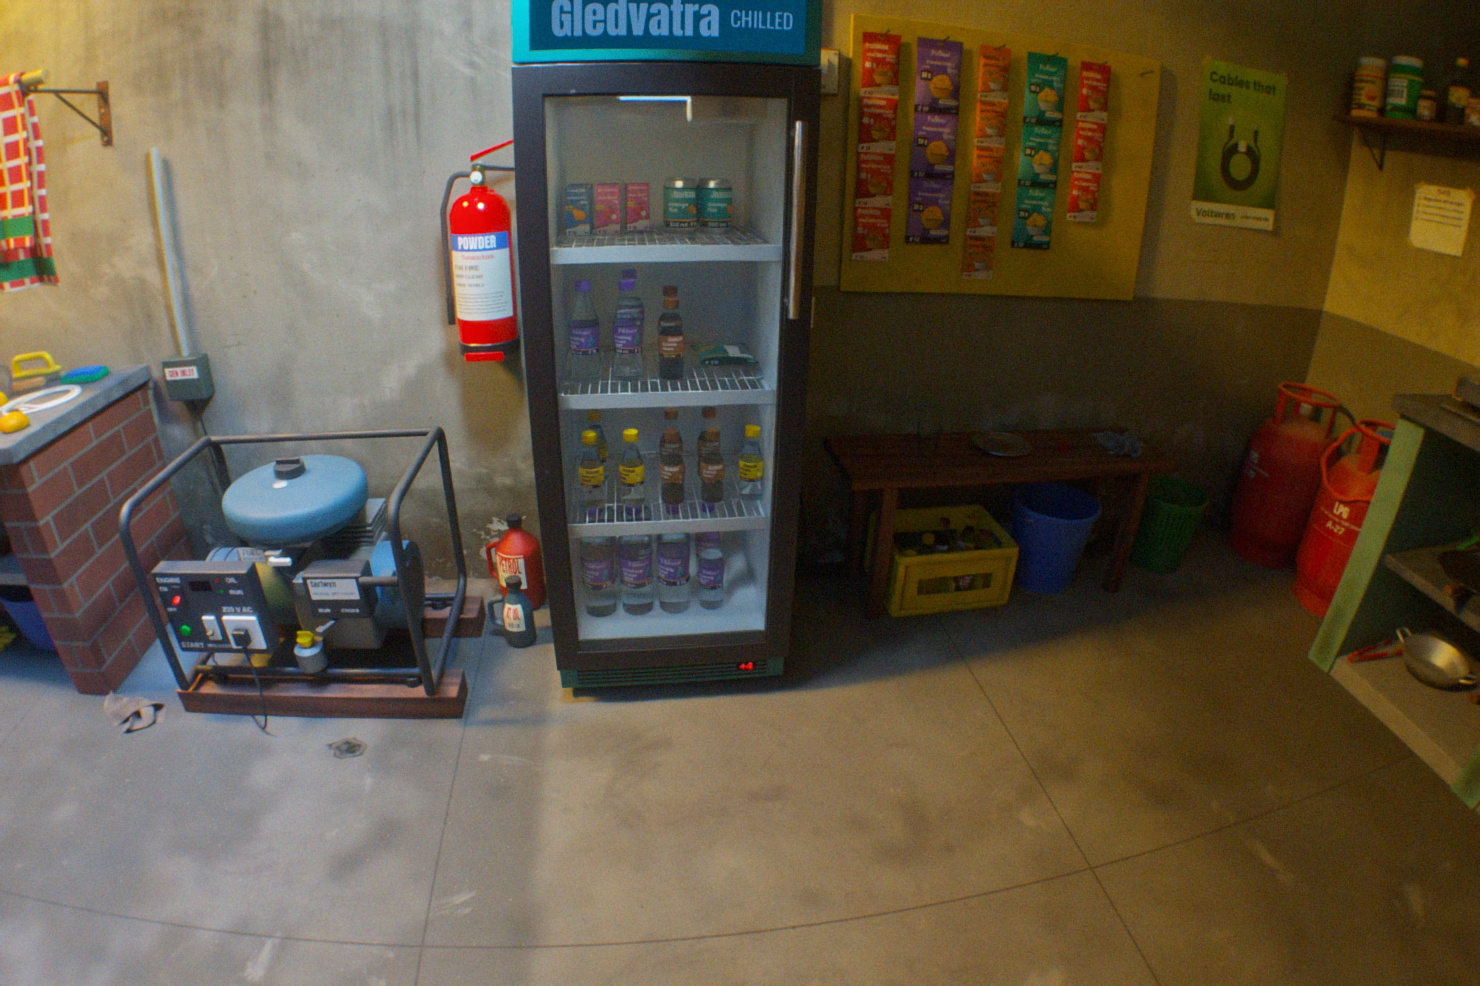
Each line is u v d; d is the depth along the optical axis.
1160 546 2.121
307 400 1.839
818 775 1.460
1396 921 0.944
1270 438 2.090
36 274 1.349
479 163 1.671
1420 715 1.368
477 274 1.614
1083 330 2.050
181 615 1.387
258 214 1.631
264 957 0.973
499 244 1.613
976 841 1.284
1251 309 2.097
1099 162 1.821
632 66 1.132
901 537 2.249
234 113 1.522
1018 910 1.131
